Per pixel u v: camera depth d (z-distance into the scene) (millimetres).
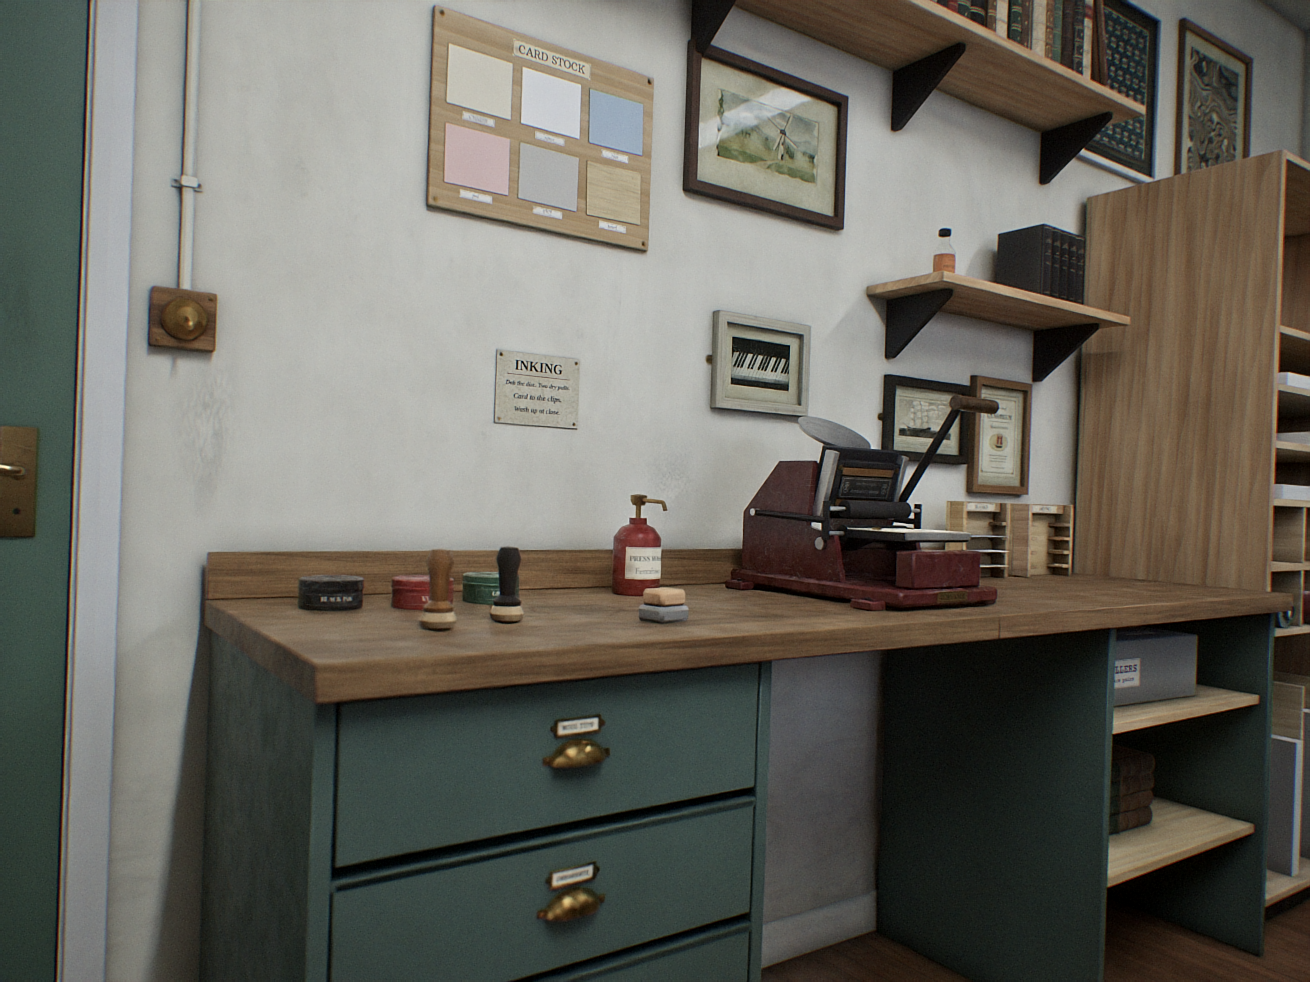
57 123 1320
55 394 1326
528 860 1119
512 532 1729
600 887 1177
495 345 1702
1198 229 2462
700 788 1264
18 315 1299
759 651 1278
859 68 2211
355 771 1000
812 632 1333
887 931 2247
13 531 1297
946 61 2147
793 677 2133
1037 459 2642
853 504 1724
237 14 1447
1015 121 2544
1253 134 3327
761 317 2030
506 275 1711
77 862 1341
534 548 1755
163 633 1408
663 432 1916
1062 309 2319
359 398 1565
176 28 1400
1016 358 2577
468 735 1073
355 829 1002
